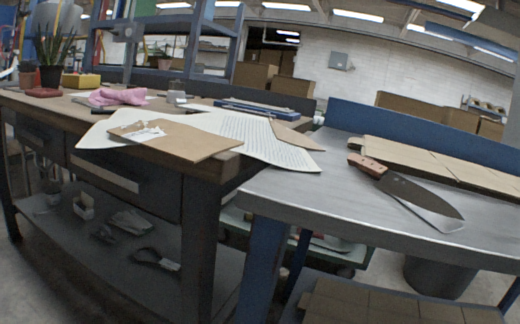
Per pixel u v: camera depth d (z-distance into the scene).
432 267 1.253
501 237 0.301
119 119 0.529
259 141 0.534
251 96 1.116
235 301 0.906
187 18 1.238
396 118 0.940
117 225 1.186
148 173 0.521
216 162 0.402
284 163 0.475
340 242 1.535
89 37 1.501
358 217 0.323
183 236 0.508
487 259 0.261
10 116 1.139
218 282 0.988
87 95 0.824
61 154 0.635
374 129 0.977
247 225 1.577
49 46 0.787
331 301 0.942
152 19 1.306
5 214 1.003
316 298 0.953
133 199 0.556
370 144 0.723
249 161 0.495
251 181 0.384
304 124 0.901
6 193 1.002
